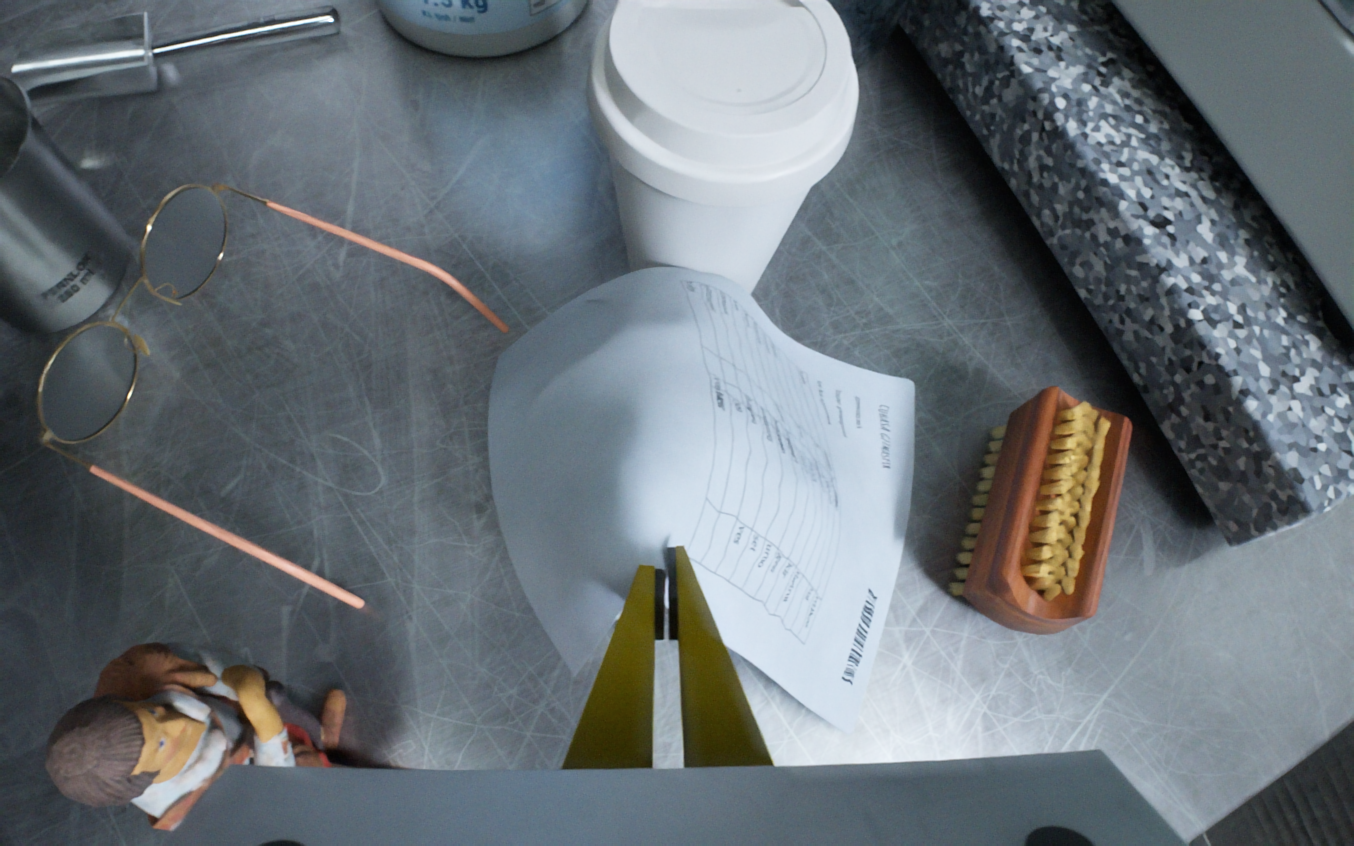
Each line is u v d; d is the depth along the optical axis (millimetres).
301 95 385
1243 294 310
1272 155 300
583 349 252
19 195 271
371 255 355
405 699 288
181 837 66
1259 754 303
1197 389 313
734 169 244
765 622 241
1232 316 305
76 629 286
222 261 348
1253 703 311
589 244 366
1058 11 362
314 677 288
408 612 300
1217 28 303
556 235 366
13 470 305
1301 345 303
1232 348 300
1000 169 382
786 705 298
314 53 396
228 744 181
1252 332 303
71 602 289
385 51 399
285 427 322
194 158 367
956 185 396
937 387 353
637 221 292
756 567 233
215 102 381
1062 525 290
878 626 308
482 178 375
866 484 314
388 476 318
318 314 342
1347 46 256
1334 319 304
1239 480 306
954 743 297
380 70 395
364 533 309
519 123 388
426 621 299
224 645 289
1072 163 337
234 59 392
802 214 381
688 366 242
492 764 282
